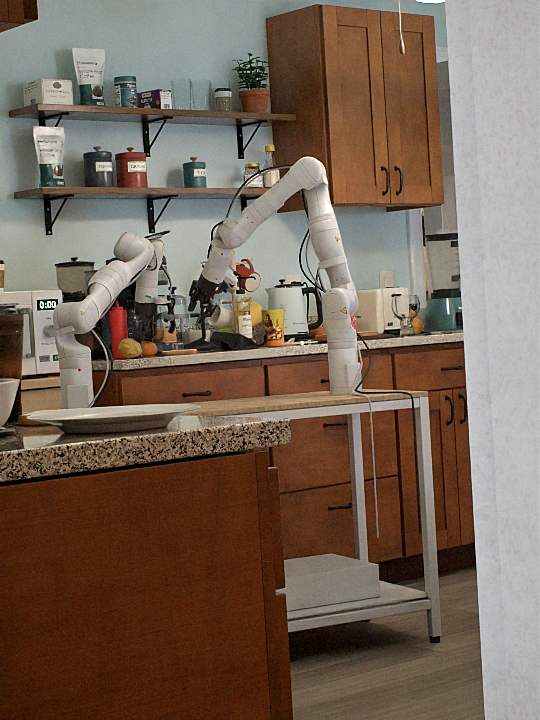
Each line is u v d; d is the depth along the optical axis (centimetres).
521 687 58.6
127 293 541.7
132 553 173.6
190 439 178.8
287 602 463.7
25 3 166.6
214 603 180.7
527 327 56.9
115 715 171.9
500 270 58.0
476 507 59.6
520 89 56.4
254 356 527.5
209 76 595.0
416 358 579.1
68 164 554.6
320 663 460.1
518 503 58.0
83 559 169.5
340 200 592.4
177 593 177.4
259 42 610.8
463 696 412.2
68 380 445.4
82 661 169.3
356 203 597.7
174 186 583.9
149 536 175.1
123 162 554.0
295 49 600.2
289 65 603.5
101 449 171.2
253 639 184.3
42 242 547.4
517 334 57.4
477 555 59.7
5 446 170.4
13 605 164.0
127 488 173.3
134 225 572.2
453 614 519.9
